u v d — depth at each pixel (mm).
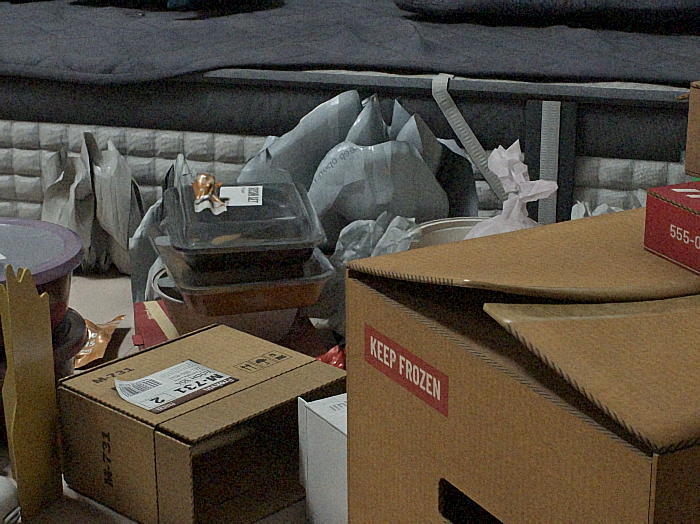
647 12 2120
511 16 2285
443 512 1110
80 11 2354
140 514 1401
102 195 1986
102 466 1425
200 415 1373
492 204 1985
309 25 2225
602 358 967
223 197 1669
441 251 1191
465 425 1055
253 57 2043
